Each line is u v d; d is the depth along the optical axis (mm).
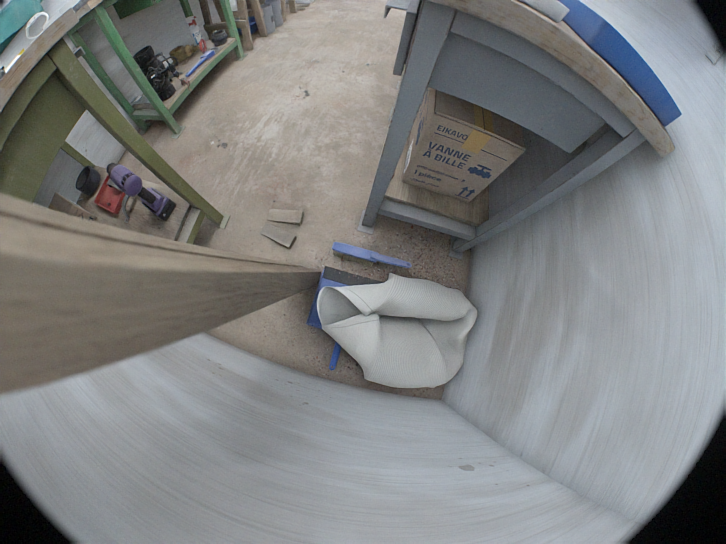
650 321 141
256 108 1070
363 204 918
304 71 1187
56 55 100
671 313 105
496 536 81
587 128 252
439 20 191
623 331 189
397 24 1504
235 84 1140
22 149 117
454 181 641
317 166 965
